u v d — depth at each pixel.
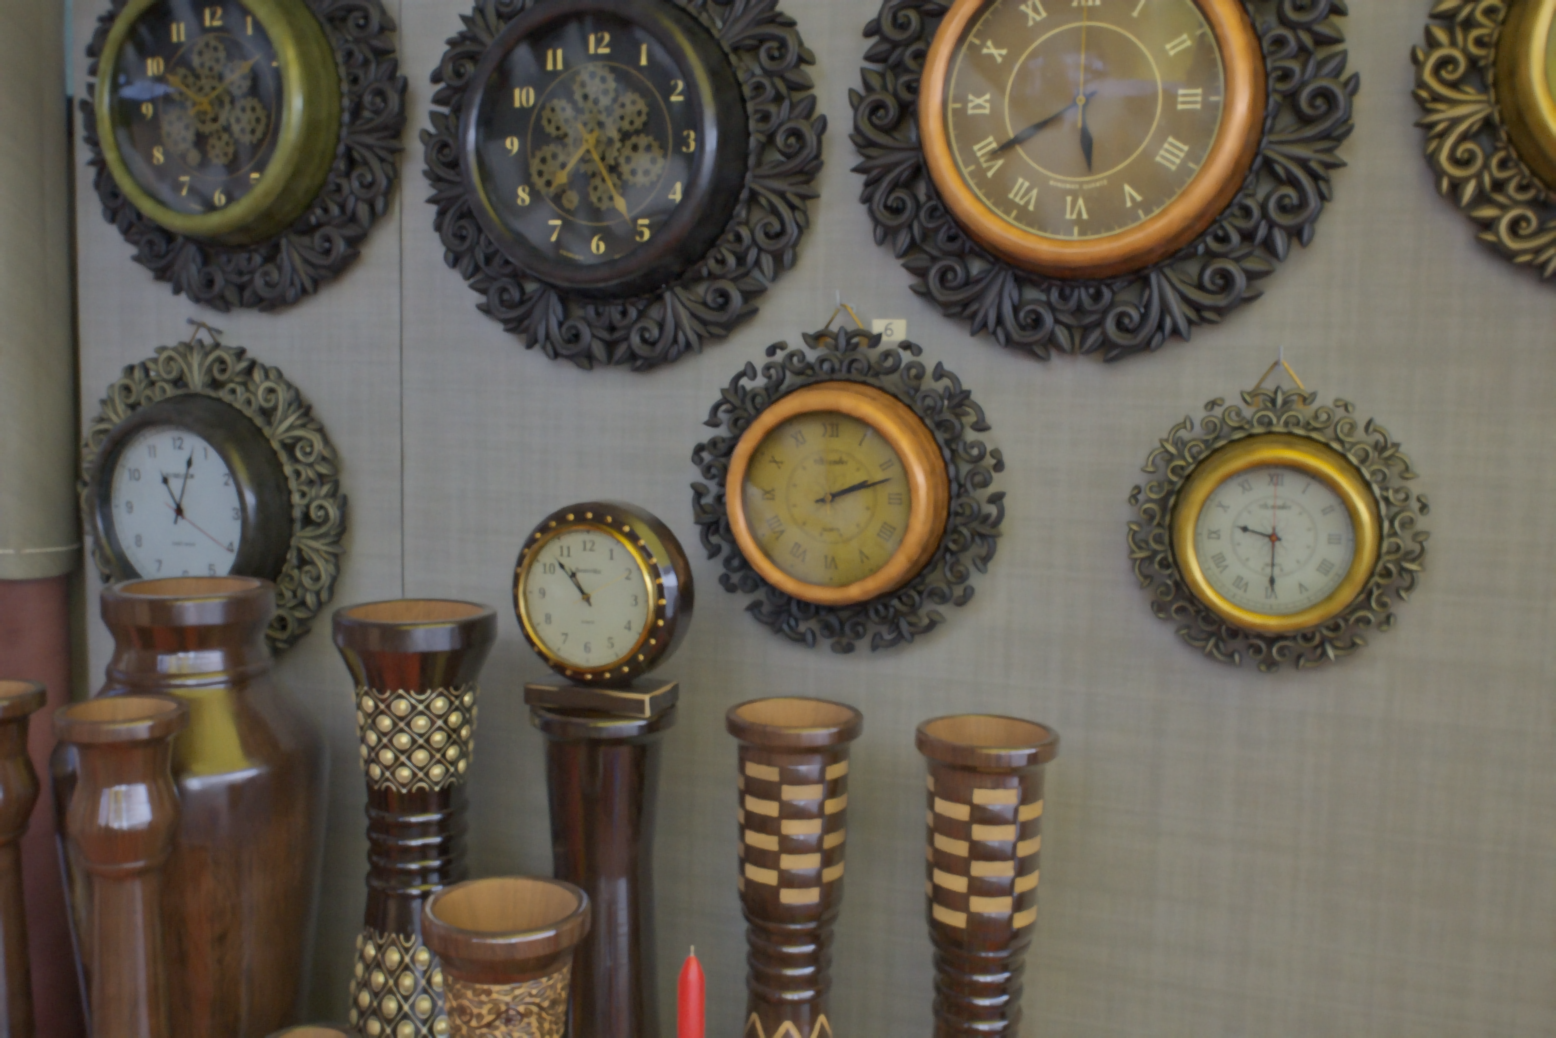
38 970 1.565
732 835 1.322
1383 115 1.079
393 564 1.425
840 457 1.191
